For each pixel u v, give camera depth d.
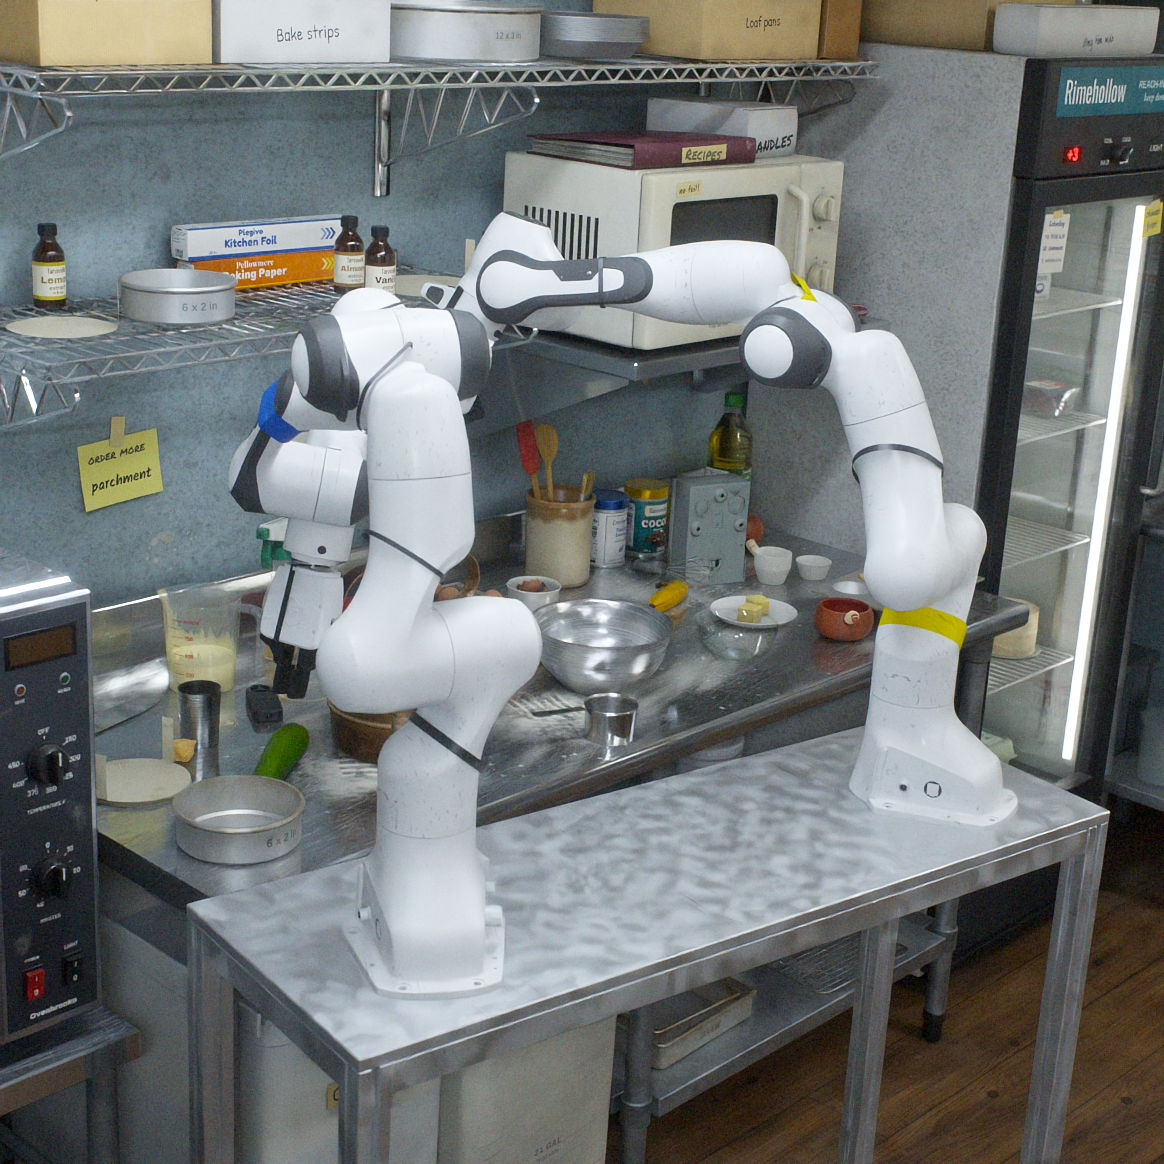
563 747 2.808
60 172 2.789
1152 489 4.016
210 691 2.767
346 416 2.103
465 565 3.517
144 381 2.979
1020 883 4.100
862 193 3.715
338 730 2.736
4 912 2.219
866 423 2.502
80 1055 2.320
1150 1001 4.003
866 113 3.675
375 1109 2.003
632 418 3.818
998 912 4.060
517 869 2.382
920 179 3.620
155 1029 2.642
